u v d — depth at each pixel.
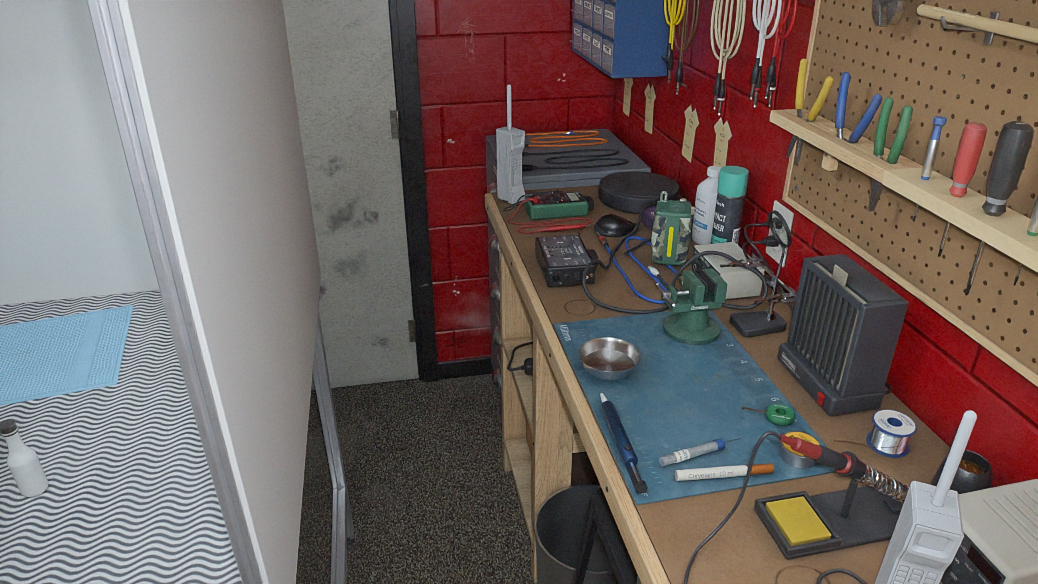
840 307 1.031
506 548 1.985
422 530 2.042
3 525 0.976
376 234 2.375
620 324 1.296
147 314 1.491
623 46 1.816
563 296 1.393
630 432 1.034
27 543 0.949
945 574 0.778
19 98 1.345
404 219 2.370
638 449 1.002
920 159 0.977
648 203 1.735
